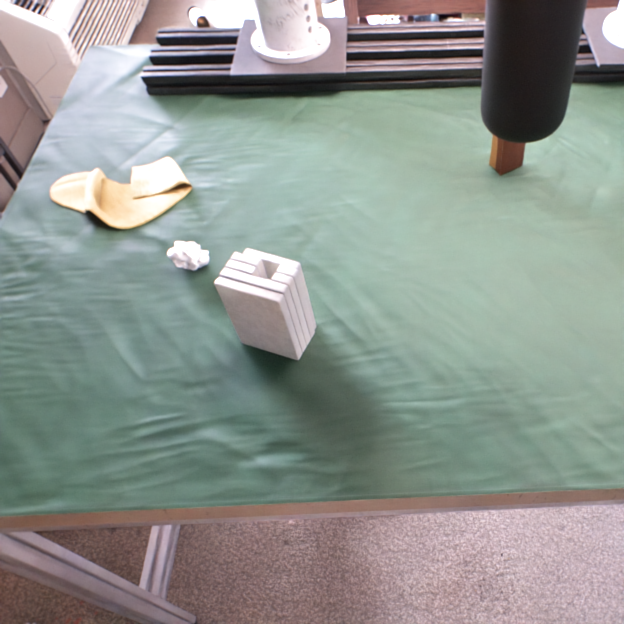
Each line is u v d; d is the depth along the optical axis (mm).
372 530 1301
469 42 903
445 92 880
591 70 875
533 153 796
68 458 543
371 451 546
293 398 579
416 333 624
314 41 867
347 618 1198
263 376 594
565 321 632
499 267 678
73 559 768
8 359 607
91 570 809
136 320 635
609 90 880
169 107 860
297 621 1195
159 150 803
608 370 596
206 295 655
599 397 578
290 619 1197
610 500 580
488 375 593
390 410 571
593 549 1275
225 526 1308
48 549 717
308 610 1207
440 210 733
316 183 763
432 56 906
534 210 732
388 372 596
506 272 673
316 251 693
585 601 1215
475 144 808
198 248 665
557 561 1261
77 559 777
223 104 864
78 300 652
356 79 874
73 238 707
